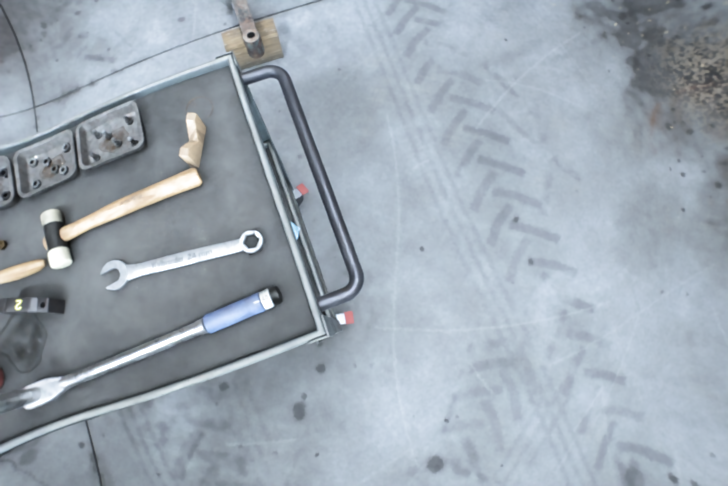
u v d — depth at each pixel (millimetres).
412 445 1333
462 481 1304
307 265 1000
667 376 1372
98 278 643
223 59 718
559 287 1454
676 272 1463
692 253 1480
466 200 1531
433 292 1450
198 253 644
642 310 1430
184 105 715
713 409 1348
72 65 1691
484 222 1511
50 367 608
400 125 1605
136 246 655
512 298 1445
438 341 1411
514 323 1425
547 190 1540
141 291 638
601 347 1402
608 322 1422
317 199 1534
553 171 1558
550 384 1375
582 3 1766
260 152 674
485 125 1604
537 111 1619
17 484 1301
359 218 1516
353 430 1345
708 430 1333
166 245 655
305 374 1387
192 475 1307
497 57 1679
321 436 1341
